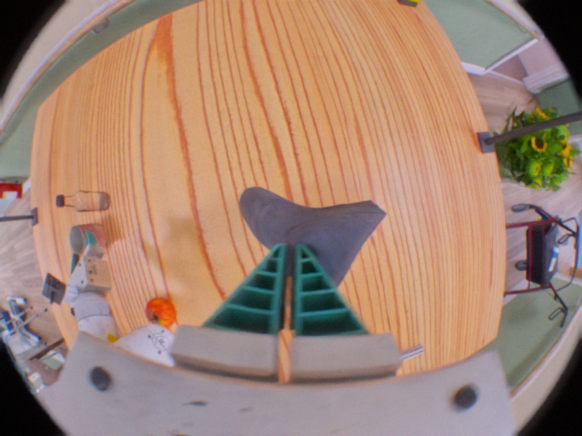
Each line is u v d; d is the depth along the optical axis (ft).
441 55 1.502
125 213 1.529
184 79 1.489
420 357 1.620
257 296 0.251
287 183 1.539
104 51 1.438
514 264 4.299
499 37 2.103
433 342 1.615
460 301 1.602
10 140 1.653
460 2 1.620
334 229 0.384
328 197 1.546
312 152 1.532
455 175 1.553
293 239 0.343
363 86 1.514
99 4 0.945
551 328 1.951
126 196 1.523
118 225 1.532
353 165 1.539
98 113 1.480
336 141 1.531
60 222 1.517
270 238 0.502
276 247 0.323
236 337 0.176
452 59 1.504
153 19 1.754
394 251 1.570
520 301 3.608
